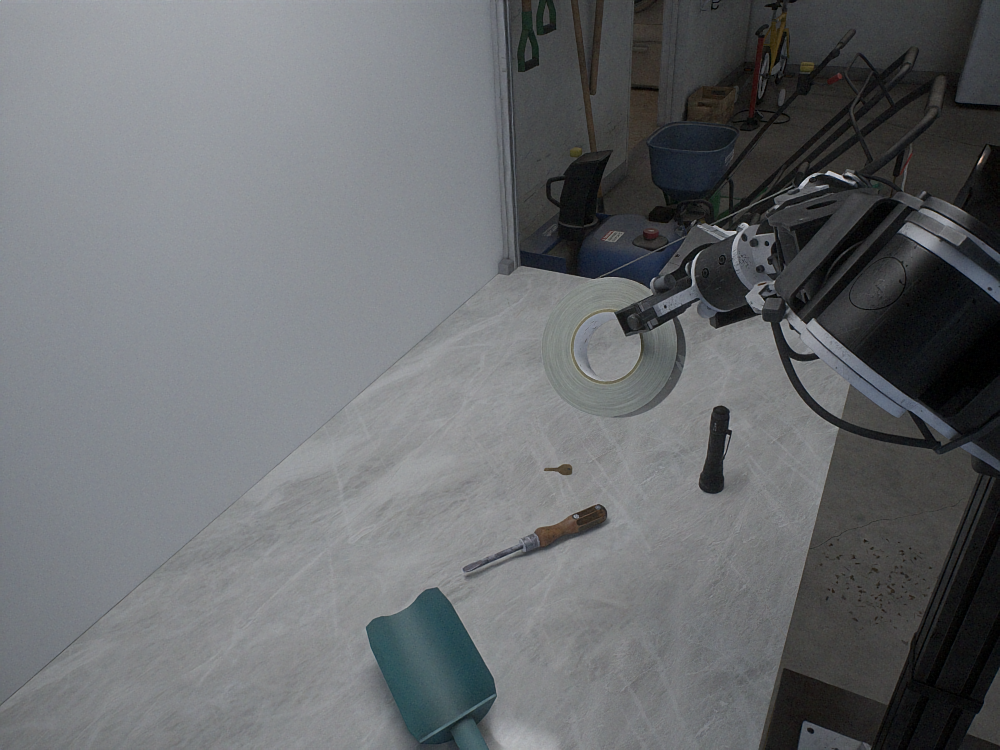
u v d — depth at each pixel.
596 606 0.944
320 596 0.977
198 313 0.995
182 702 0.858
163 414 0.981
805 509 1.069
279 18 1.007
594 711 0.826
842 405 1.269
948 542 1.932
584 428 1.249
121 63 0.824
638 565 0.997
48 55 0.754
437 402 1.330
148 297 0.921
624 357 1.426
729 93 5.110
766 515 1.063
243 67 0.972
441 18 1.333
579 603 0.949
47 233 0.793
